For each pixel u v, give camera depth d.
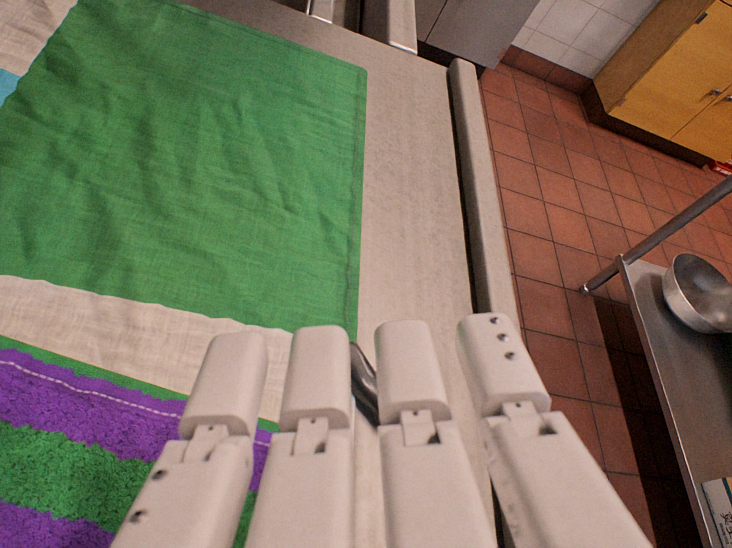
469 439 0.249
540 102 2.372
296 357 0.111
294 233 0.275
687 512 1.391
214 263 0.247
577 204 2.019
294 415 0.098
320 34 0.392
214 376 0.107
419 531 0.068
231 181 0.278
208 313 0.232
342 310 0.261
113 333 0.211
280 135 0.313
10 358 0.177
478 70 2.225
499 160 1.977
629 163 2.383
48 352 0.183
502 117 2.164
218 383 0.105
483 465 0.244
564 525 0.067
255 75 0.335
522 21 1.965
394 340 0.114
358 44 0.405
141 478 0.173
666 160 2.559
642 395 1.574
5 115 0.248
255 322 0.238
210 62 0.325
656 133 2.418
